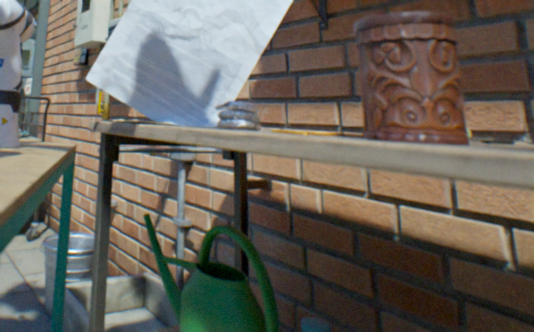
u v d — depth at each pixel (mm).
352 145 471
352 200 1079
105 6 2556
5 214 403
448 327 864
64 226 1238
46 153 956
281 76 1361
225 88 995
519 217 791
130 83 1038
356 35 570
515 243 793
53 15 3762
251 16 996
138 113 2126
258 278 830
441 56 499
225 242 1467
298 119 1265
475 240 846
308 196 1193
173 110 1021
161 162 1877
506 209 809
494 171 357
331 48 1203
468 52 905
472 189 861
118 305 1667
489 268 820
